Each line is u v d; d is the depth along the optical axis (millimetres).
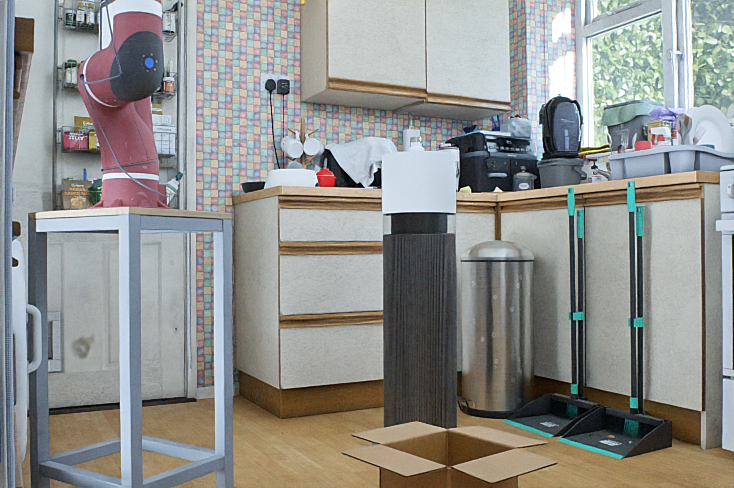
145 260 3051
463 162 3534
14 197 1150
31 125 2848
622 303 2552
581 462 2157
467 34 3450
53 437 2470
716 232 2295
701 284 2259
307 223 2768
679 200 2334
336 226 2825
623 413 2437
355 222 2864
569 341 2791
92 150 2821
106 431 2561
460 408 2829
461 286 2886
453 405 2268
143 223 1575
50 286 2880
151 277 3062
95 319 2950
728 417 2097
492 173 3431
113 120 1715
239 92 3250
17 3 2826
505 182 3504
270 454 2276
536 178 3595
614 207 2586
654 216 2425
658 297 2410
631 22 3540
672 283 2359
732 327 2090
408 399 2222
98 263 2959
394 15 3262
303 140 3255
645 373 2457
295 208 2740
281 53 3346
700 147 2402
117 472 2081
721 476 1989
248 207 3045
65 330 2895
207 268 3171
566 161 3384
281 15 3349
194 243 3131
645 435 2359
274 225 2762
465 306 2836
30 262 1728
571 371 2673
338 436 2497
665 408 2433
